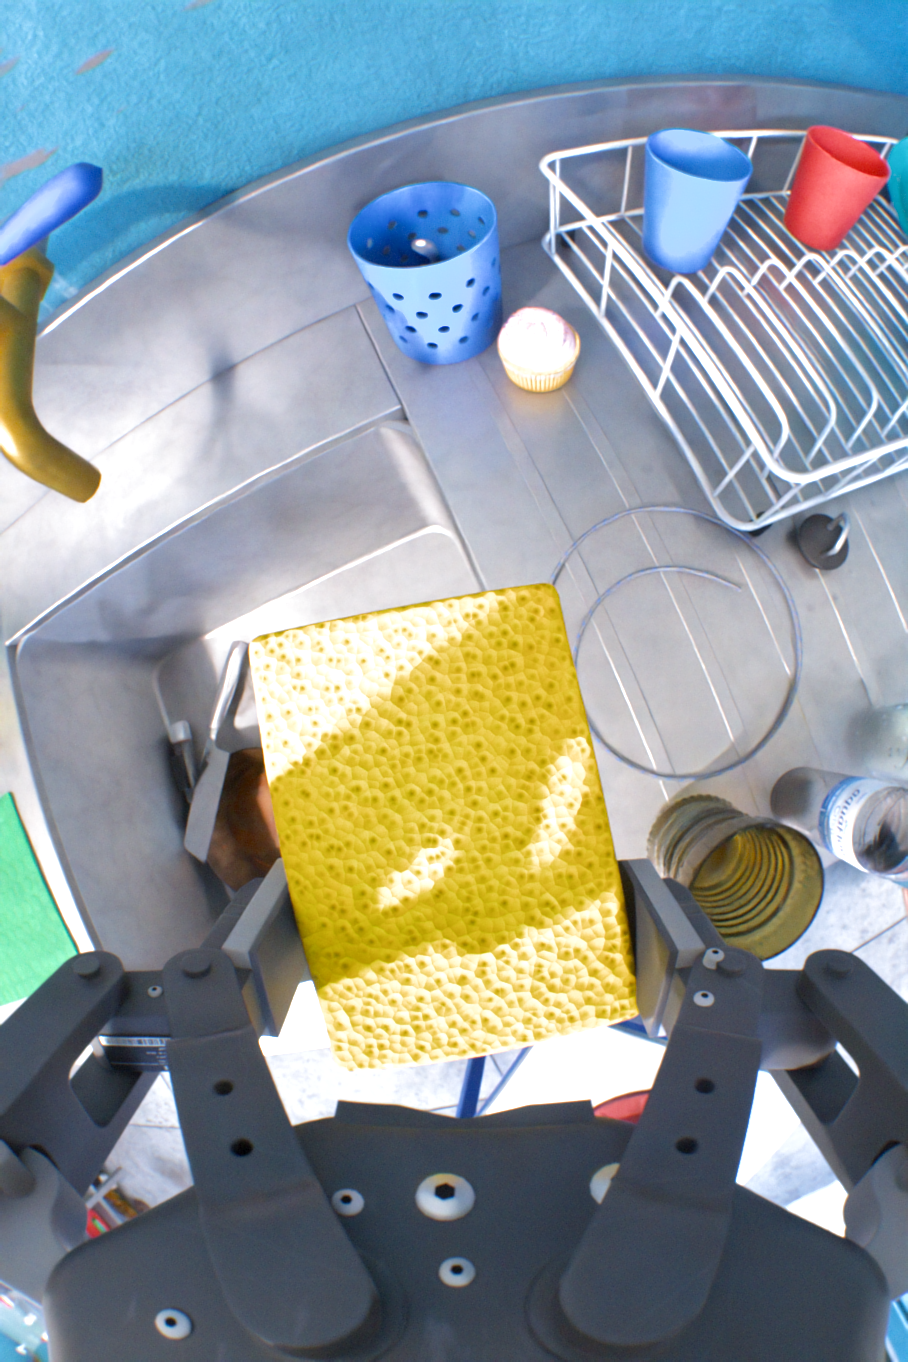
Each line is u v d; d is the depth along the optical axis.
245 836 0.660
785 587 0.352
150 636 0.611
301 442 0.412
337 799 0.099
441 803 0.099
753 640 0.358
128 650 0.617
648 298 0.388
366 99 0.231
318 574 0.669
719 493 0.367
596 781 0.101
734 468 0.297
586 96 0.249
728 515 0.343
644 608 0.369
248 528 0.484
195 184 0.248
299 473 0.434
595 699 0.369
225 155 0.235
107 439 0.431
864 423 0.303
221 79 0.174
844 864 1.125
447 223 0.332
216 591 0.583
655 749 0.359
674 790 0.355
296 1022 0.374
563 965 0.094
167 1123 1.279
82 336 0.305
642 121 0.278
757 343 0.351
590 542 0.378
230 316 0.369
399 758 0.101
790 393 0.344
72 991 0.059
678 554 0.369
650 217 0.317
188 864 0.609
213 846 0.633
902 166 0.244
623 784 0.362
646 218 0.325
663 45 0.210
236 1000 0.065
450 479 0.394
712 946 0.084
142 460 0.433
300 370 0.419
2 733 0.434
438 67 0.217
